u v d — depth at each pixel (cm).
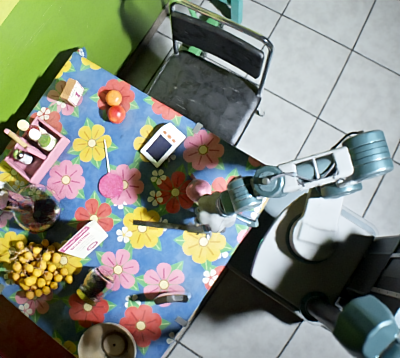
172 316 120.1
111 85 151.4
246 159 131.7
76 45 178.1
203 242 126.0
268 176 93.7
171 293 117.1
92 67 155.6
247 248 166.2
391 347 54.3
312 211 117.5
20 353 152.1
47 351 150.3
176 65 179.9
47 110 153.8
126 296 125.3
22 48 149.5
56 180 143.9
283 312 174.1
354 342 55.1
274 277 120.3
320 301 106.2
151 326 120.3
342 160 87.4
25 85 161.7
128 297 125.1
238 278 184.5
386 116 192.6
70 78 146.7
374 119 193.7
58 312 128.0
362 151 84.6
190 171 134.7
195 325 181.3
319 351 163.7
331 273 116.4
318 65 210.1
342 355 160.4
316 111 202.5
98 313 125.2
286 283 118.8
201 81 174.8
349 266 115.7
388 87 197.0
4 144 168.9
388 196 179.8
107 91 151.0
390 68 199.9
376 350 54.1
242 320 177.2
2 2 130.4
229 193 100.5
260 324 174.6
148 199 134.7
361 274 108.9
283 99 208.8
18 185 146.4
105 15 185.7
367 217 179.2
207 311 182.4
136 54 230.7
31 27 148.0
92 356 116.9
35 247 132.0
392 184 181.2
